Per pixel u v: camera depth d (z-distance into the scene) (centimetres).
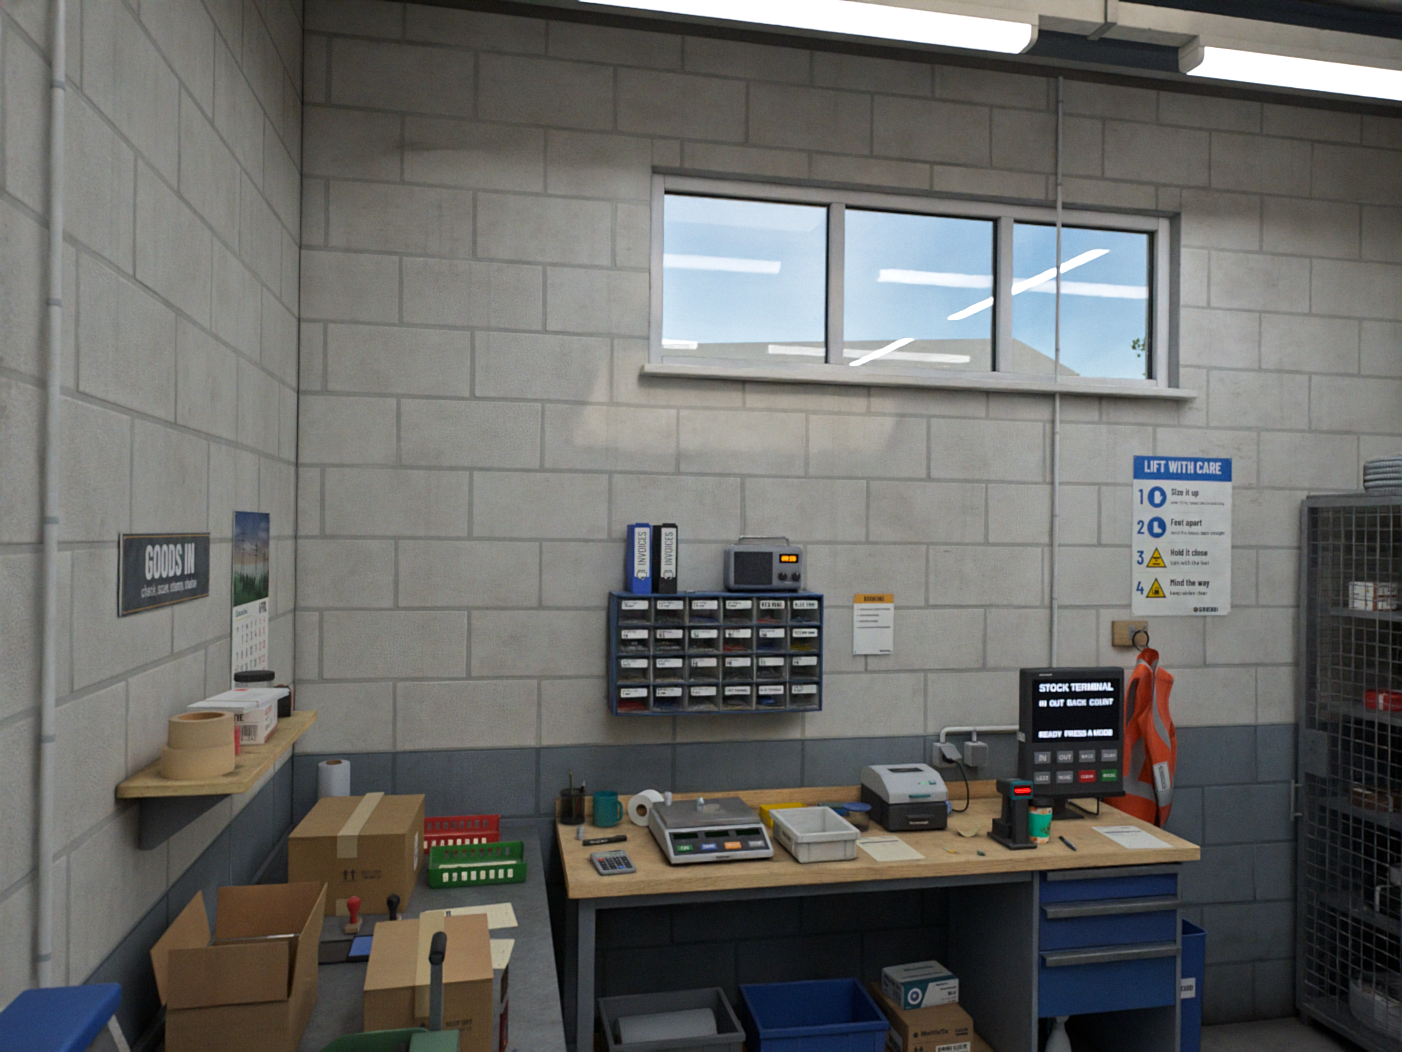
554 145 317.3
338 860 238.2
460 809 311.0
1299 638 373.4
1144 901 292.2
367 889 239.2
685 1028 294.8
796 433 333.5
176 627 190.9
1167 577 361.5
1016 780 293.7
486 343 312.8
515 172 314.8
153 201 175.0
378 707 306.1
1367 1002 338.6
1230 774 367.3
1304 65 253.9
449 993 170.8
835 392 336.2
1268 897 370.4
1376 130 380.7
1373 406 380.3
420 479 308.8
